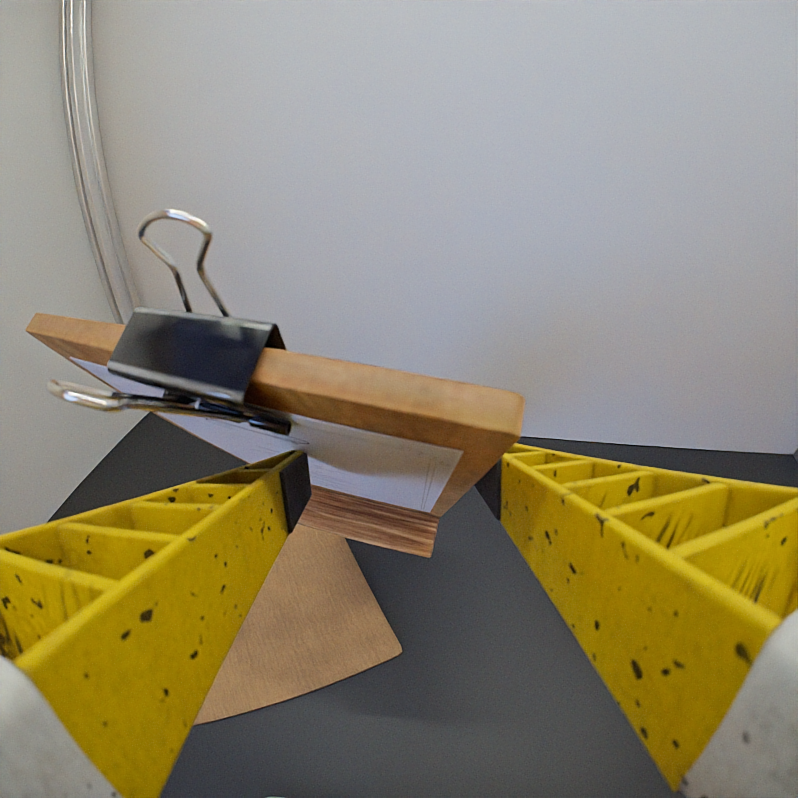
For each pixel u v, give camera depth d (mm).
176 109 319
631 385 418
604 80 233
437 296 414
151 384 52
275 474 73
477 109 284
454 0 216
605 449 468
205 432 121
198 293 479
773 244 261
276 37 260
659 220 299
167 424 565
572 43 219
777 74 148
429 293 414
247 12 240
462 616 302
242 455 160
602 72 229
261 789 167
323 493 238
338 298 442
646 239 316
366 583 332
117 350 54
